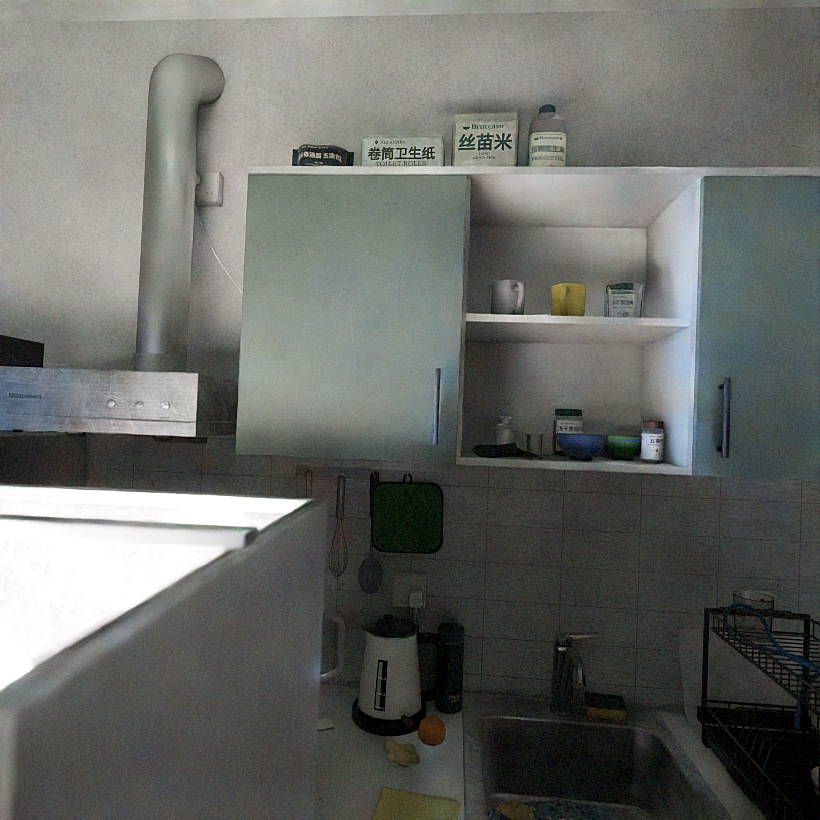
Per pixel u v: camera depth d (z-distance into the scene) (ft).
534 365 4.771
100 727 0.886
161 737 1.090
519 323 3.900
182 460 5.039
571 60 4.851
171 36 5.154
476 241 4.836
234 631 1.471
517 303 4.015
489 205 4.367
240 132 5.079
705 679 4.221
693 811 3.560
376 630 4.252
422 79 4.954
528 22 4.889
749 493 4.637
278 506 2.623
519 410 4.773
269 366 3.916
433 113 4.939
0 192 5.257
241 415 3.924
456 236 3.830
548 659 4.738
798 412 3.623
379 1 4.831
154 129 4.395
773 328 3.647
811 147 4.672
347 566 4.895
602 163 4.809
